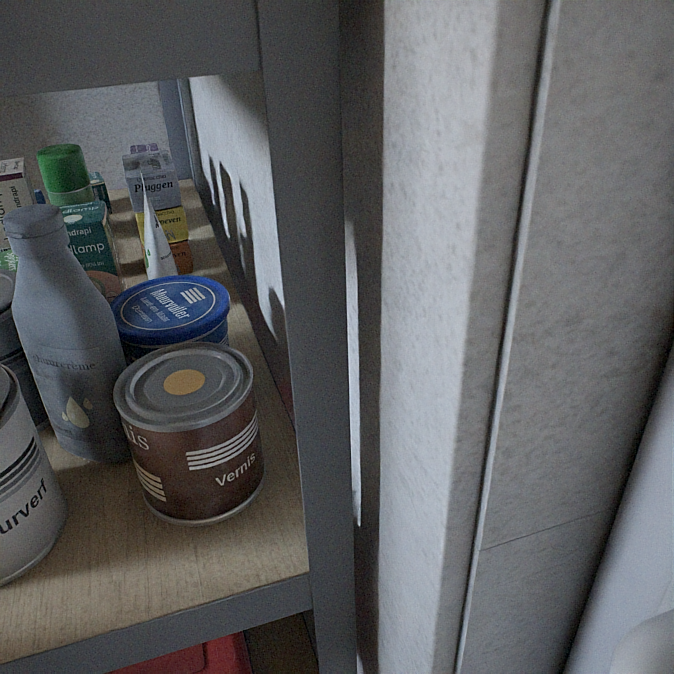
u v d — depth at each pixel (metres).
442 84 0.173
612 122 0.163
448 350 0.207
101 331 0.445
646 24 0.151
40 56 0.215
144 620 0.394
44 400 0.492
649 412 0.239
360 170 0.298
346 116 0.302
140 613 0.397
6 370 0.423
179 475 0.425
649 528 0.245
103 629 0.389
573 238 0.180
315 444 0.354
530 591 0.284
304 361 0.320
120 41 0.220
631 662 0.197
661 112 0.166
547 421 0.221
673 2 0.150
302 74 0.245
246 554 0.433
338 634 0.467
